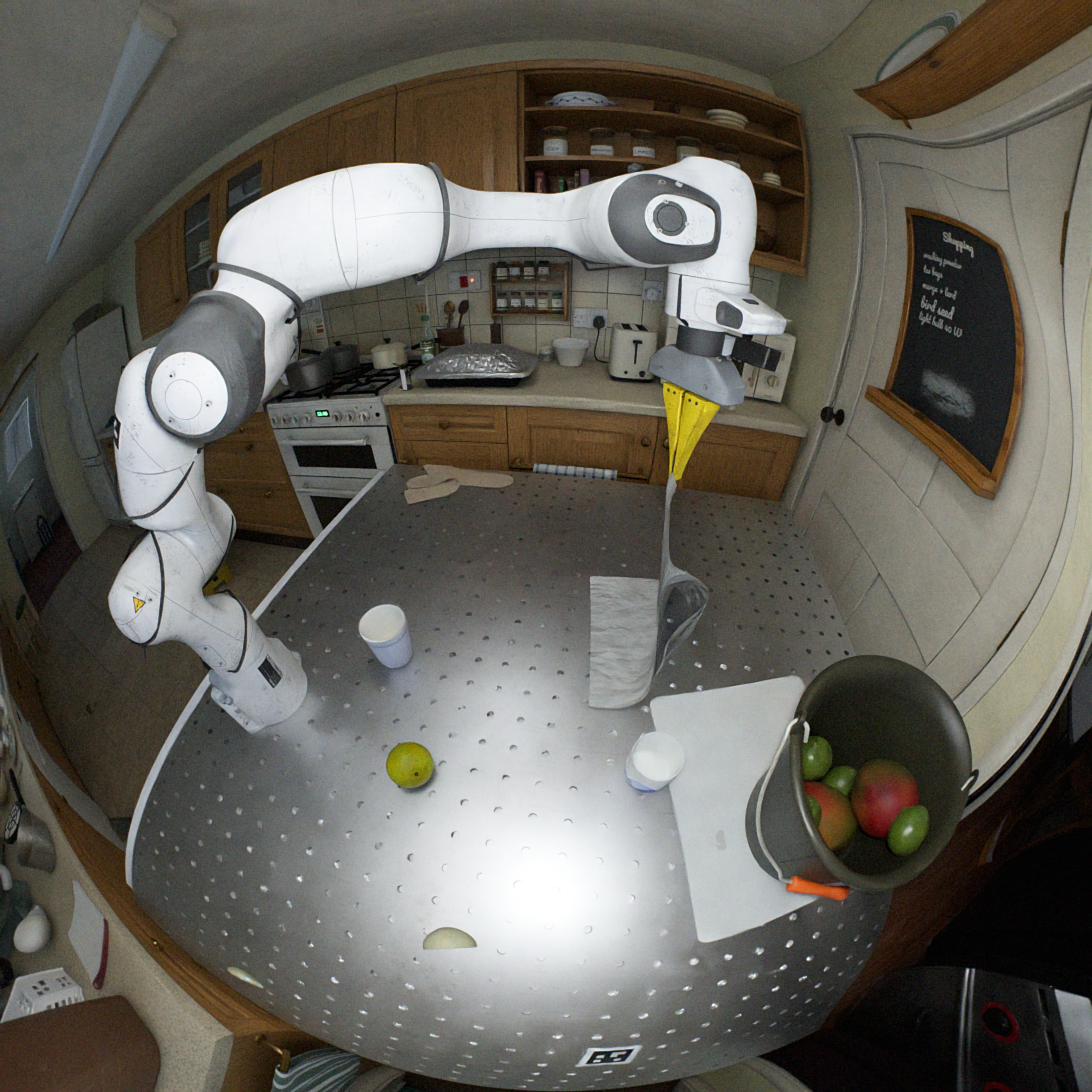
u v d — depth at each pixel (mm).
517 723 590
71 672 1094
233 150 892
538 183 1024
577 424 1259
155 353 173
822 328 976
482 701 621
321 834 423
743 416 1117
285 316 260
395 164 193
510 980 278
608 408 1185
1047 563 206
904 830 221
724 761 517
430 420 1335
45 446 1277
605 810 476
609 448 1295
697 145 856
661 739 504
